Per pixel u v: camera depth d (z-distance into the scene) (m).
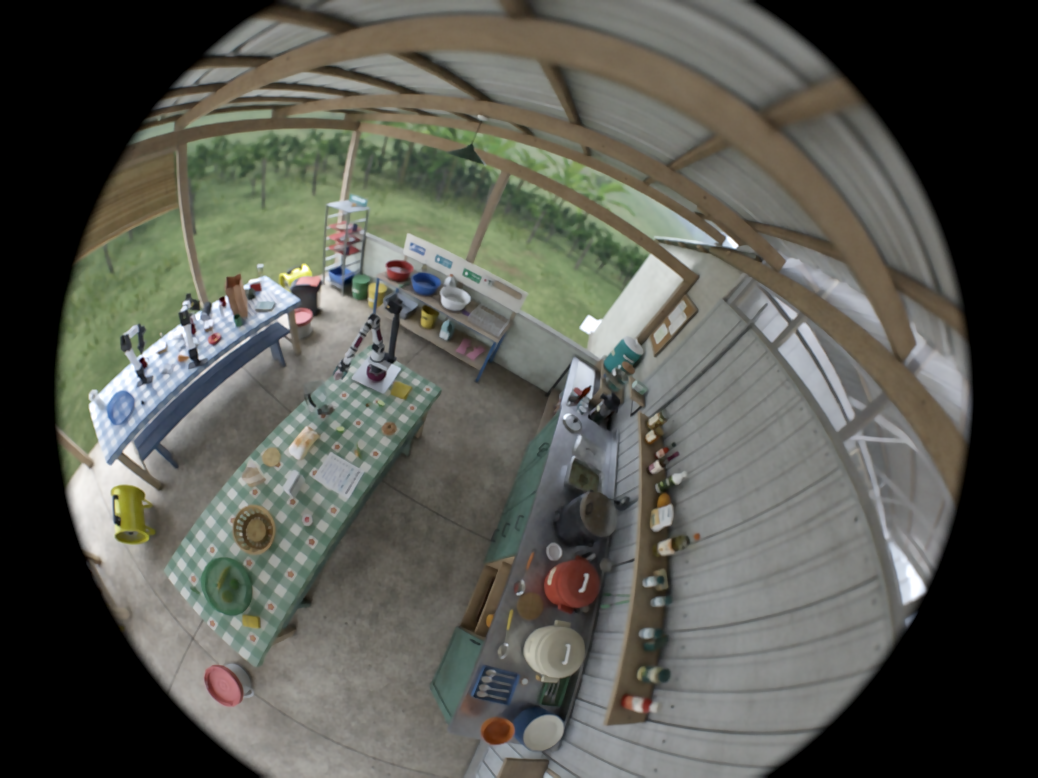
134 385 0.755
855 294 0.893
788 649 0.310
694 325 2.050
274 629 0.695
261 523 0.990
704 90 0.252
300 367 2.477
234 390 1.907
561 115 1.118
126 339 0.584
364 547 1.781
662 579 0.913
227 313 1.606
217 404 1.721
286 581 0.901
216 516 0.857
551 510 1.755
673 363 2.140
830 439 0.583
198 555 0.659
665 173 1.105
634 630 0.808
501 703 0.802
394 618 1.512
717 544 0.904
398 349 3.283
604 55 0.272
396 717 0.936
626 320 4.040
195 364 1.197
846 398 1.528
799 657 0.256
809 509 0.562
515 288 3.055
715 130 0.316
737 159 0.559
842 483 0.466
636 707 0.497
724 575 0.767
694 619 0.745
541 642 0.996
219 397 1.768
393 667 1.234
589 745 0.544
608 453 2.351
